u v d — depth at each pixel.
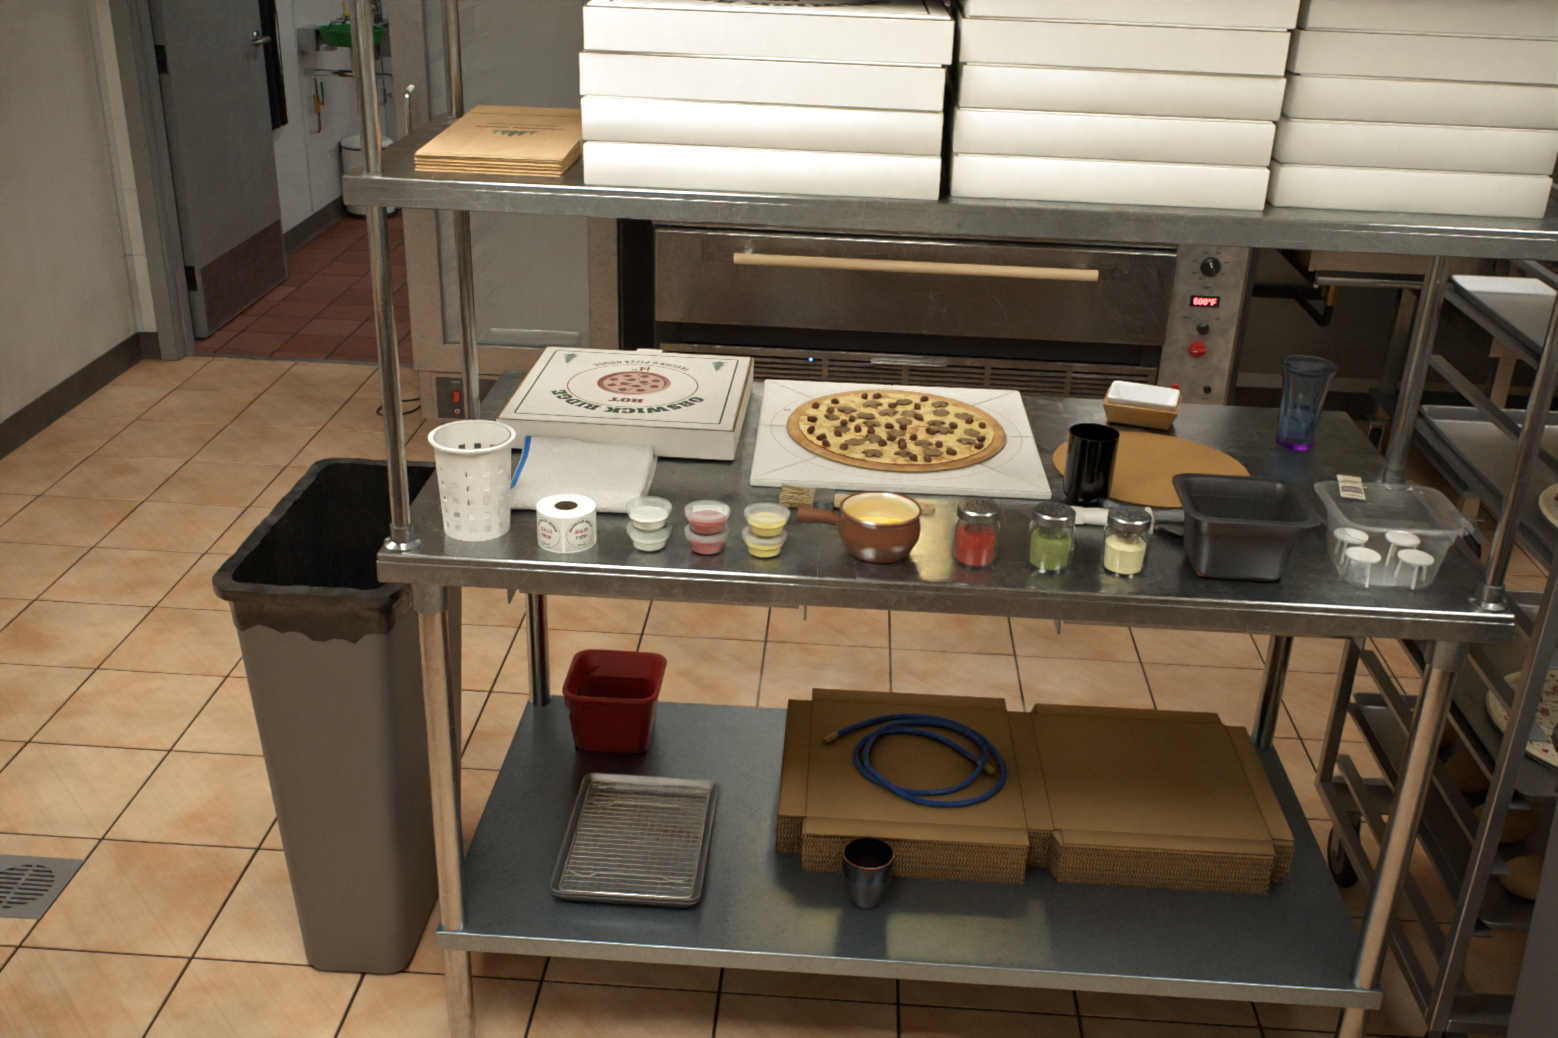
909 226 1.753
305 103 6.837
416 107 4.056
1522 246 1.724
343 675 2.252
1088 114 1.729
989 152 1.751
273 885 2.742
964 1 1.747
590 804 2.573
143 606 3.696
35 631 3.560
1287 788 2.701
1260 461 2.378
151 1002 2.461
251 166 5.895
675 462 2.291
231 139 5.693
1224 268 3.786
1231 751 2.662
